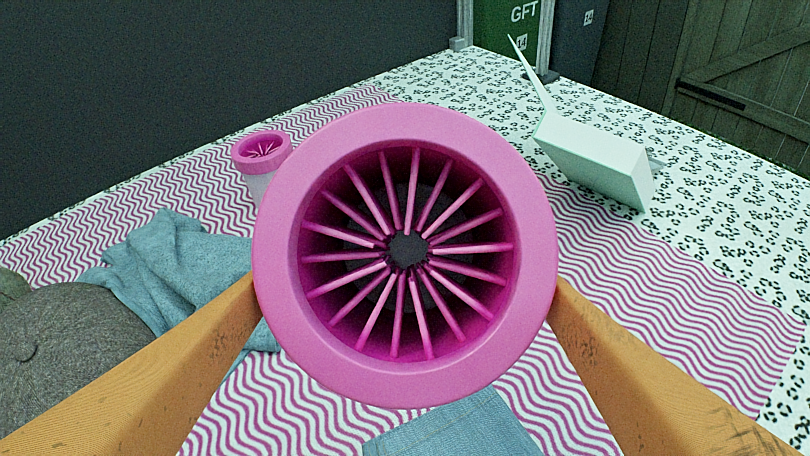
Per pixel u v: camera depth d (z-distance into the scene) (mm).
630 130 794
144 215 709
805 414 385
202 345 97
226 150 841
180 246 560
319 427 430
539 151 761
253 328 132
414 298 143
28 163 671
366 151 138
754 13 1796
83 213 729
